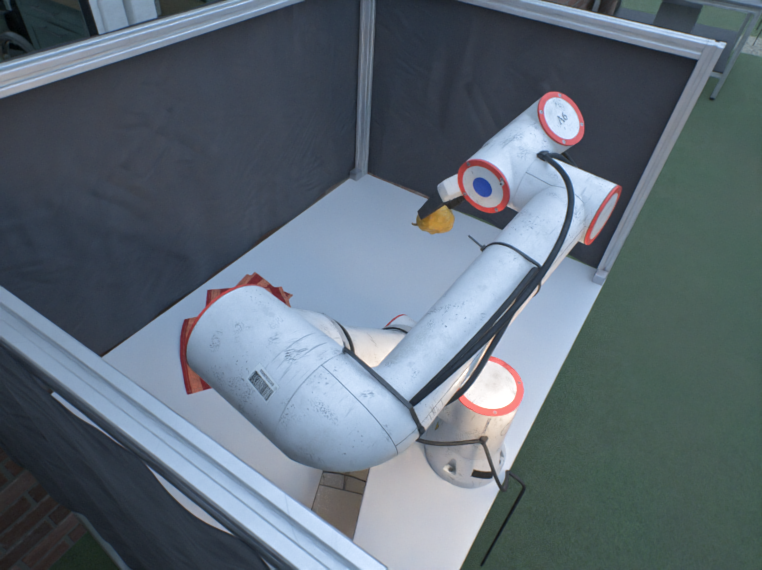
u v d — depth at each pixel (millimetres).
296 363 480
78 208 894
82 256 940
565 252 602
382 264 1341
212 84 1026
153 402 350
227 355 502
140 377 1046
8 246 829
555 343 1185
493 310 533
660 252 2949
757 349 2463
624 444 2050
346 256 1354
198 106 1017
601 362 2341
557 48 1137
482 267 560
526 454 1989
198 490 310
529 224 589
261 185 1294
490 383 832
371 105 1502
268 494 310
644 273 2808
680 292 2716
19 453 752
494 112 1305
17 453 756
